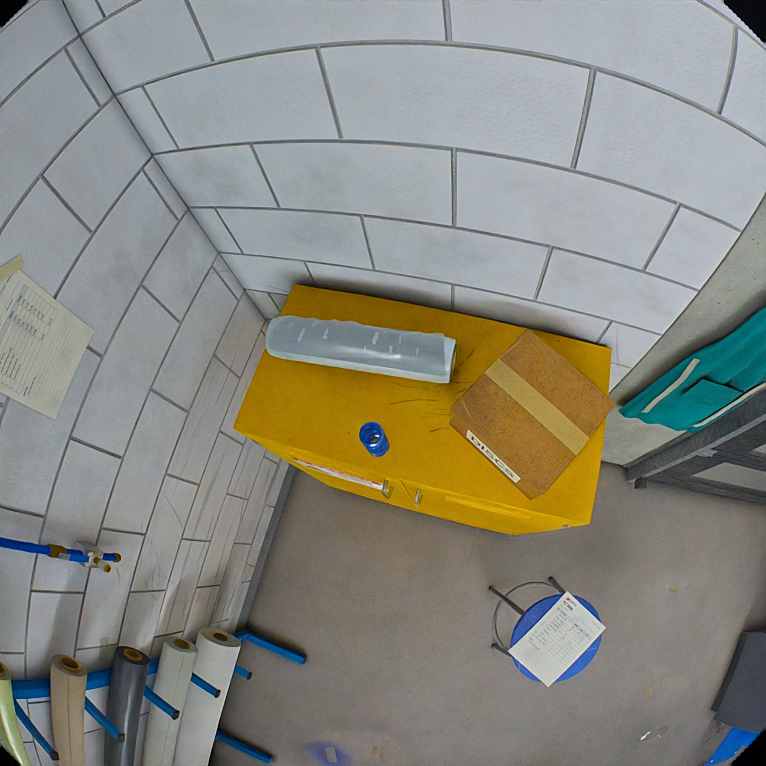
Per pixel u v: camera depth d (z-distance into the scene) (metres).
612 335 0.921
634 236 0.618
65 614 0.720
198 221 1.001
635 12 0.250
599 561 1.685
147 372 0.965
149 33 0.435
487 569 1.772
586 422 0.776
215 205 0.917
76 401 0.748
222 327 1.247
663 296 0.720
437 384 0.984
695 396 0.910
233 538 1.585
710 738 0.996
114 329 0.822
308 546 1.935
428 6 0.364
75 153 0.560
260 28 0.438
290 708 1.611
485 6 0.341
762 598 1.328
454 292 1.008
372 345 0.925
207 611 1.446
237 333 1.338
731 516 1.591
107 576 0.888
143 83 0.563
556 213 0.651
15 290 0.534
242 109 0.613
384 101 0.544
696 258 0.585
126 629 0.962
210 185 0.846
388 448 0.932
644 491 1.766
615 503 1.776
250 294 1.343
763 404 0.802
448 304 1.055
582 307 0.870
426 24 0.394
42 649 0.614
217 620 1.536
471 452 0.911
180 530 1.218
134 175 0.743
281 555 1.935
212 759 1.487
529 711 1.448
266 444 1.101
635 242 0.629
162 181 0.827
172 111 0.631
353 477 1.183
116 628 0.916
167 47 0.472
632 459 1.709
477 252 0.830
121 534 0.942
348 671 1.667
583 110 0.446
